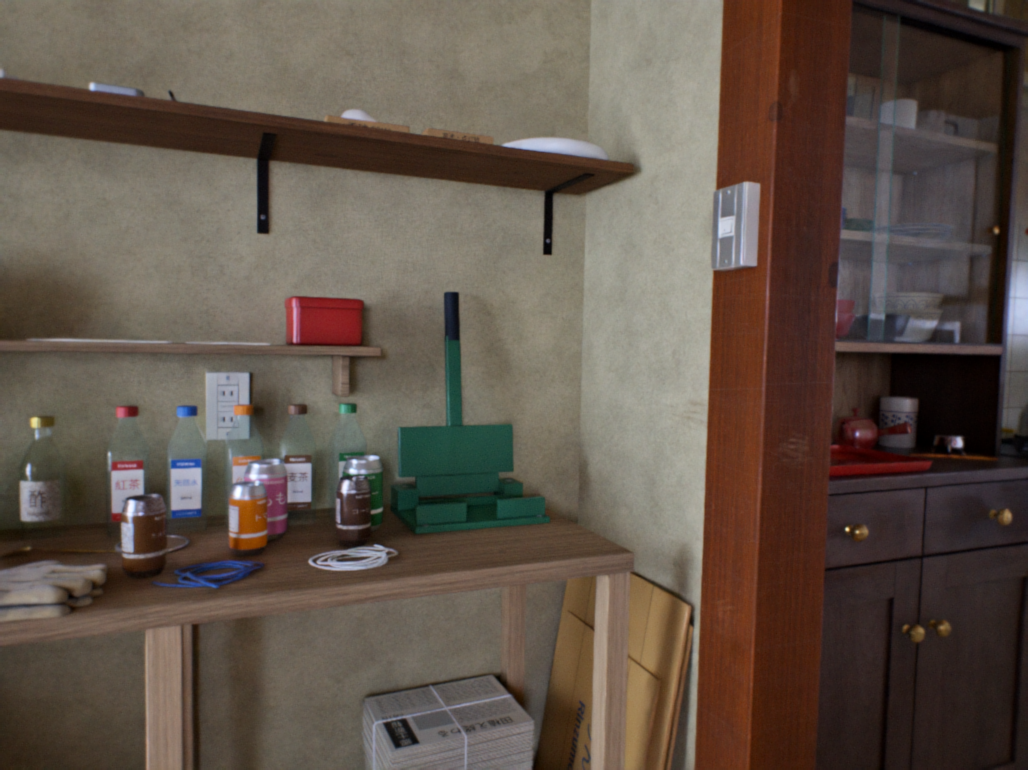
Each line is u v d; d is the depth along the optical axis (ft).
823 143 3.424
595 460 4.934
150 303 4.031
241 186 4.174
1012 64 5.266
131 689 4.120
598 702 3.719
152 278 4.027
